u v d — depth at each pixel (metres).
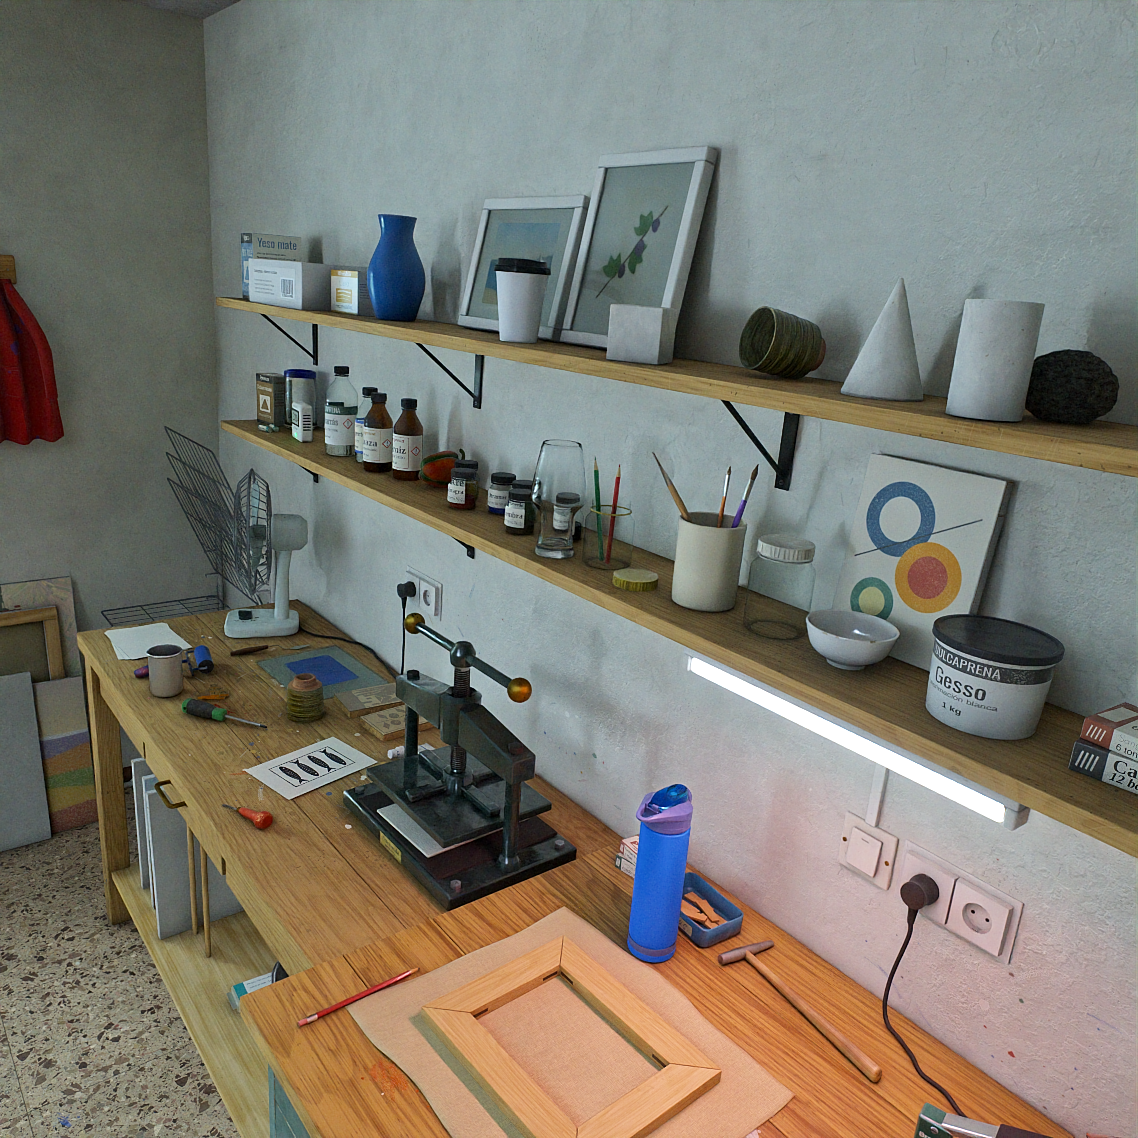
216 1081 1.944
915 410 0.938
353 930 1.406
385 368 2.195
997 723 0.952
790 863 1.403
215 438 3.174
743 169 1.307
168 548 3.178
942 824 1.193
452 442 2.004
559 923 1.393
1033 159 1.004
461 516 1.688
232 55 2.669
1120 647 0.998
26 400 2.744
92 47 2.656
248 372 2.887
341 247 2.292
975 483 1.079
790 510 1.319
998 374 0.874
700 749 1.524
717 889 1.504
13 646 2.905
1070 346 0.999
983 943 1.155
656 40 1.403
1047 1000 1.113
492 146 1.757
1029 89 0.998
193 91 2.845
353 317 1.892
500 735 1.512
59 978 2.415
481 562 1.974
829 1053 1.192
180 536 3.192
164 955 2.281
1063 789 0.867
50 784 2.980
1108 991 1.055
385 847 1.607
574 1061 1.148
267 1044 1.141
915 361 1.029
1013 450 0.841
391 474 1.992
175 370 3.034
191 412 3.102
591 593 1.345
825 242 1.219
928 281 1.115
